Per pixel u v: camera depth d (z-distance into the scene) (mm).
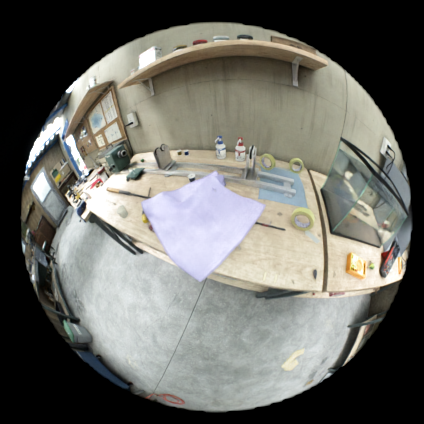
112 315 731
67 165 1727
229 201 384
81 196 782
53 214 1525
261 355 530
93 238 1349
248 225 373
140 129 680
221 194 376
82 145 901
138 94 430
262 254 322
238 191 469
